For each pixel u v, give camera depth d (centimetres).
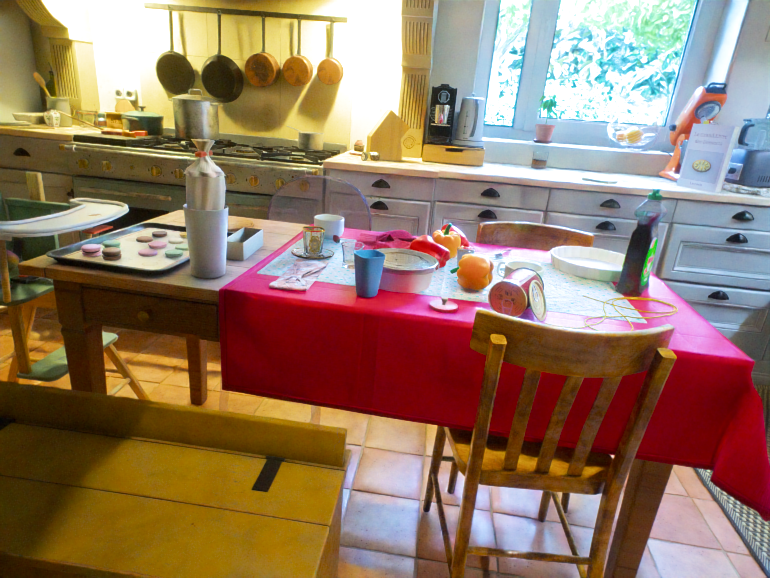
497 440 121.6
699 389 105.0
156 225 162.3
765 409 236.1
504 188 245.6
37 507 92.2
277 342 117.9
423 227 250.7
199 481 100.7
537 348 95.3
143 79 313.4
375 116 304.2
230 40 299.6
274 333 117.3
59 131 271.7
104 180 260.2
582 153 293.2
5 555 83.3
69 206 174.1
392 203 248.9
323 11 288.1
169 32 302.7
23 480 98.0
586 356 94.0
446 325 110.0
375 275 116.8
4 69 294.9
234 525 91.2
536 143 300.4
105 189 261.9
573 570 144.7
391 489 168.7
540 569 144.1
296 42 295.1
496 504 166.2
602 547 113.9
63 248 131.3
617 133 303.1
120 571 81.5
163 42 304.9
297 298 115.1
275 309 115.5
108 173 262.1
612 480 108.7
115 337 184.3
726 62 279.3
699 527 164.3
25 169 277.1
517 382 111.3
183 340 256.8
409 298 120.7
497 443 120.5
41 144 269.0
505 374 111.2
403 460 182.8
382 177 246.6
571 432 112.9
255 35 296.9
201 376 200.8
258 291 117.4
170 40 300.3
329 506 97.0
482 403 100.8
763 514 104.1
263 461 107.4
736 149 272.3
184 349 248.2
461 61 288.8
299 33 290.5
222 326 119.4
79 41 301.3
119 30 308.1
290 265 137.4
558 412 103.0
